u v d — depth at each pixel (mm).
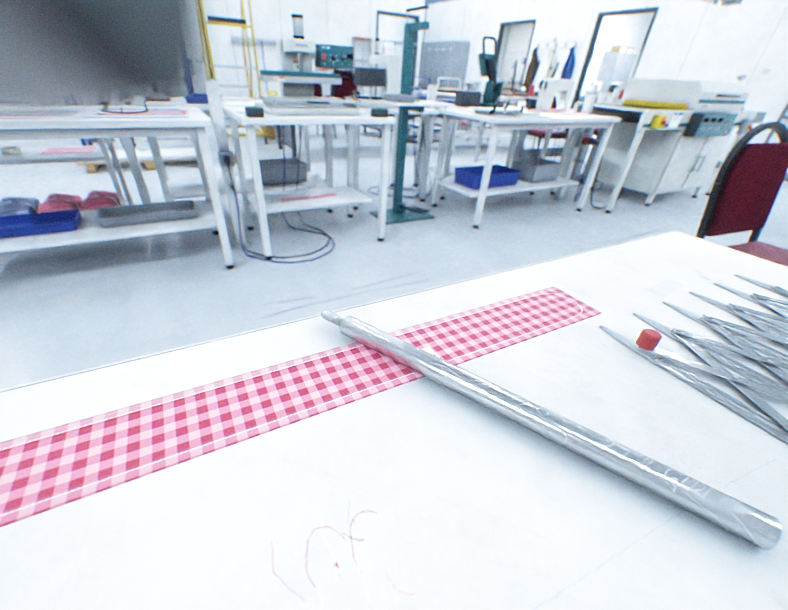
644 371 272
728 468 205
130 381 239
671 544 170
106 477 182
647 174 3672
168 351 266
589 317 328
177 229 2045
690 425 230
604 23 8531
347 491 184
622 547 168
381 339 262
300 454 200
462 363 270
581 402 242
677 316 340
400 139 2845
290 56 2163
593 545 168
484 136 5960
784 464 209
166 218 2115
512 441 214
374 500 180
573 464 203
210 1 6633
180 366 253
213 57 7062
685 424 231
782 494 194
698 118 3252
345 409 228
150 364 253
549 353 285
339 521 171
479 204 2853
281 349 273
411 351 251
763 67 5135
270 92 7805
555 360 278
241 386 237
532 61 8079
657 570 160
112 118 1602
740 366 279
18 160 2039
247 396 231
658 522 178
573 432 202
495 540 167
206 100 2353
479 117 2609
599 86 8912
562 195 3753
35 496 172
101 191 2484
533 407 214
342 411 226
